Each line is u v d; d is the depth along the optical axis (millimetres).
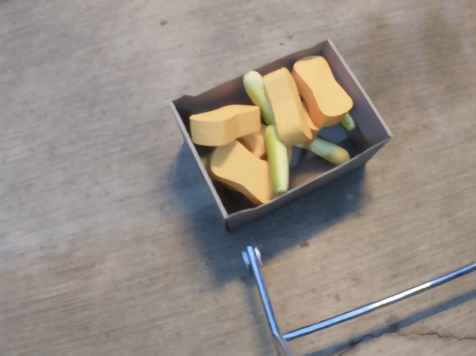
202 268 1026
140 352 968
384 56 1196
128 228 1058
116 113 1153
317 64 986
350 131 1089
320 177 874
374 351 960
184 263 1031
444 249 1029
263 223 1057
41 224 1063
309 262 1027
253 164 914
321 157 1103
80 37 1232
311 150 1051
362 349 962
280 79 900
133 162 1109
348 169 1015
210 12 1248
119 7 1262
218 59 1198
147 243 1046
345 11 1245
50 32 1242
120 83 1181
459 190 1074
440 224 1048
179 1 1263
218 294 1008
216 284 1015
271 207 956
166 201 1077
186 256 1036
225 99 1010
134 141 1127
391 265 1020
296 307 996
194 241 1046
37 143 1131
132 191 1086
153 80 1181
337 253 1032
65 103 1166
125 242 1047
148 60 1201
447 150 1108
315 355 961
